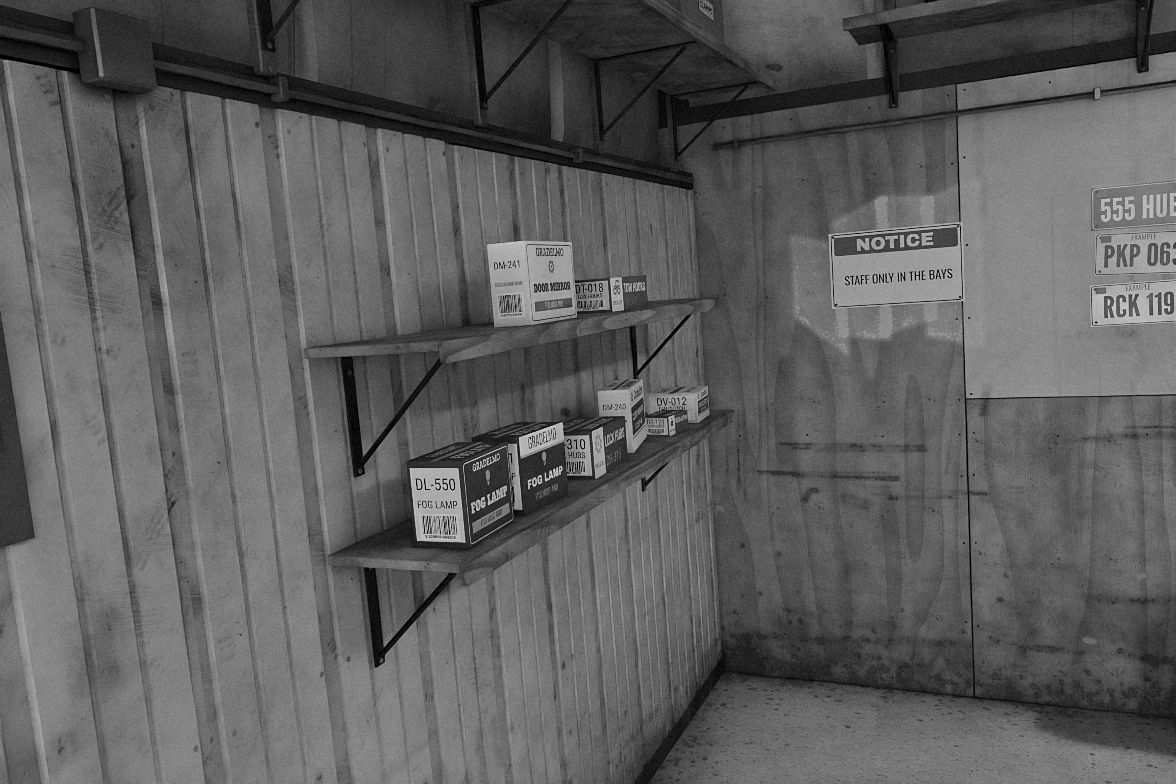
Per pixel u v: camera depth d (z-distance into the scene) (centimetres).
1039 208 343.1
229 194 159.8
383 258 199.7
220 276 157.5
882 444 378.2
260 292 165.8
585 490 218.9
